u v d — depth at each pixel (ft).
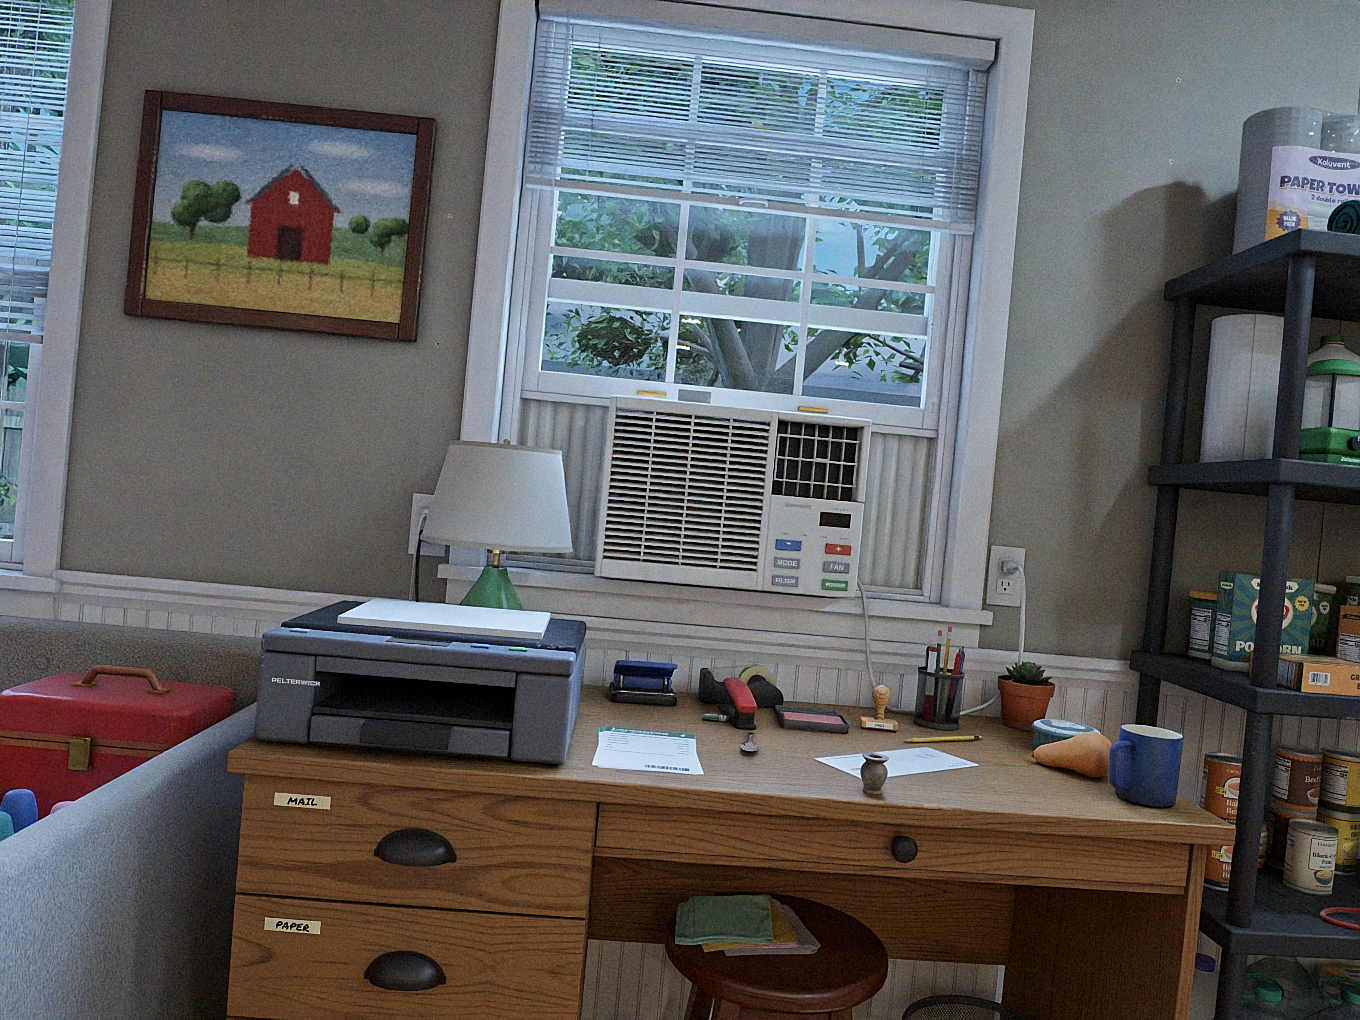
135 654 5.527
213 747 4.565
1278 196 5.449
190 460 5.849
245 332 5.856
